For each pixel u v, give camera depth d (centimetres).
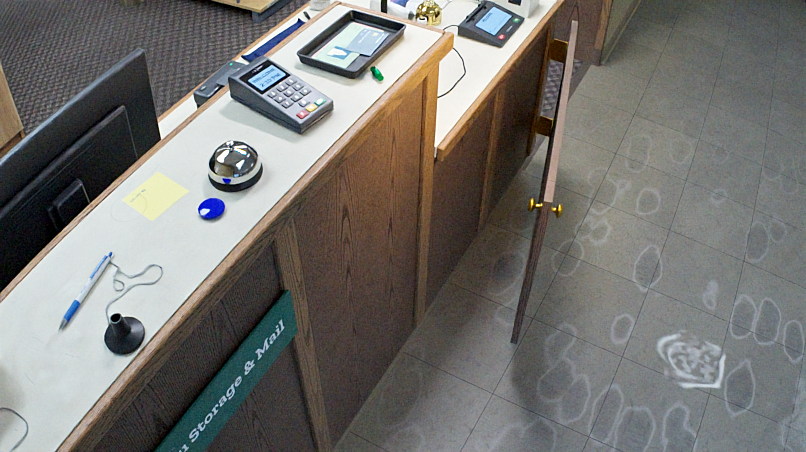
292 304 113.3
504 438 184.1
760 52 329.1
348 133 107.8
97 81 100.0
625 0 313.2
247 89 108.6
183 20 334.8
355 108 112.2
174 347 83.5
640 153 266.6
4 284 94.9
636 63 312.0
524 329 209.1
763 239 235.8
